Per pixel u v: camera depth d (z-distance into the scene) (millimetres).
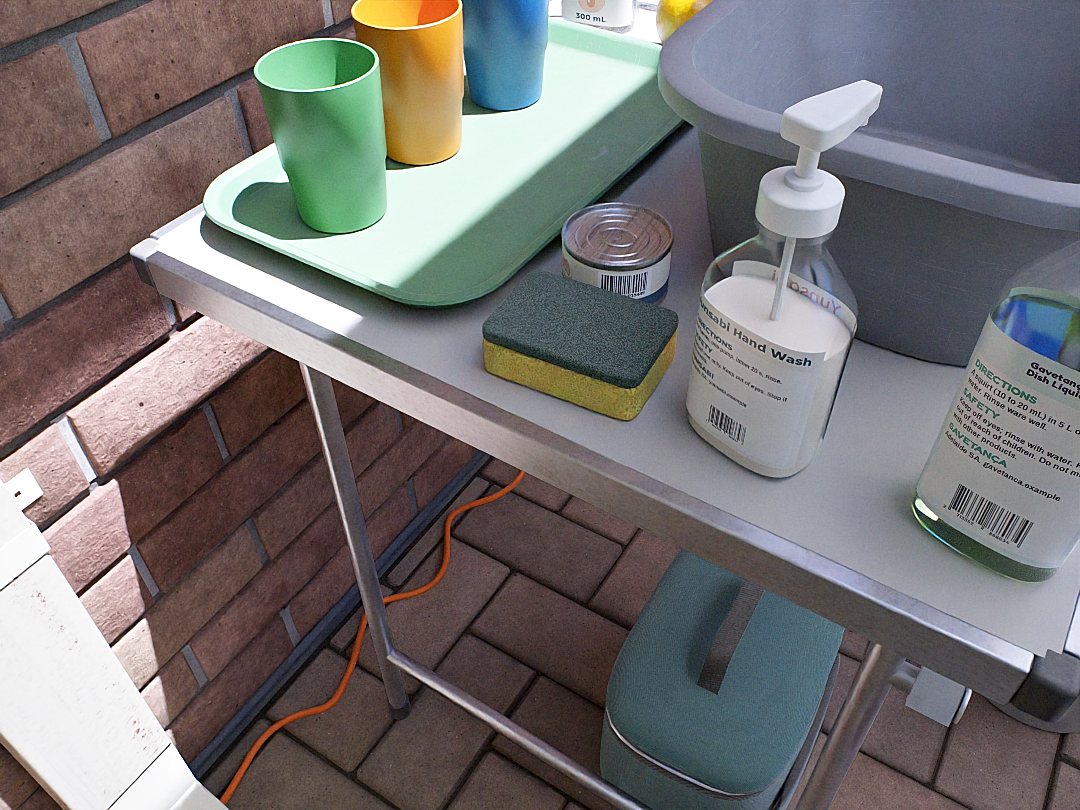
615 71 789
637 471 463
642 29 861
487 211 632
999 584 412
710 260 593
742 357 419
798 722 876
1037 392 350
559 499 1356
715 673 889
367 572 899
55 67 604
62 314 677
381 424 1110
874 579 415
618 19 833
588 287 521
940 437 404
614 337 489
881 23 667
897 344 517
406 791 1047
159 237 622
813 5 647
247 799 1045
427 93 634
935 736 1086
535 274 531
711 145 504
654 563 1269
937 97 675
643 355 479
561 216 598
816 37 662
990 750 1072
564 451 474
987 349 361
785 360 402
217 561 940
